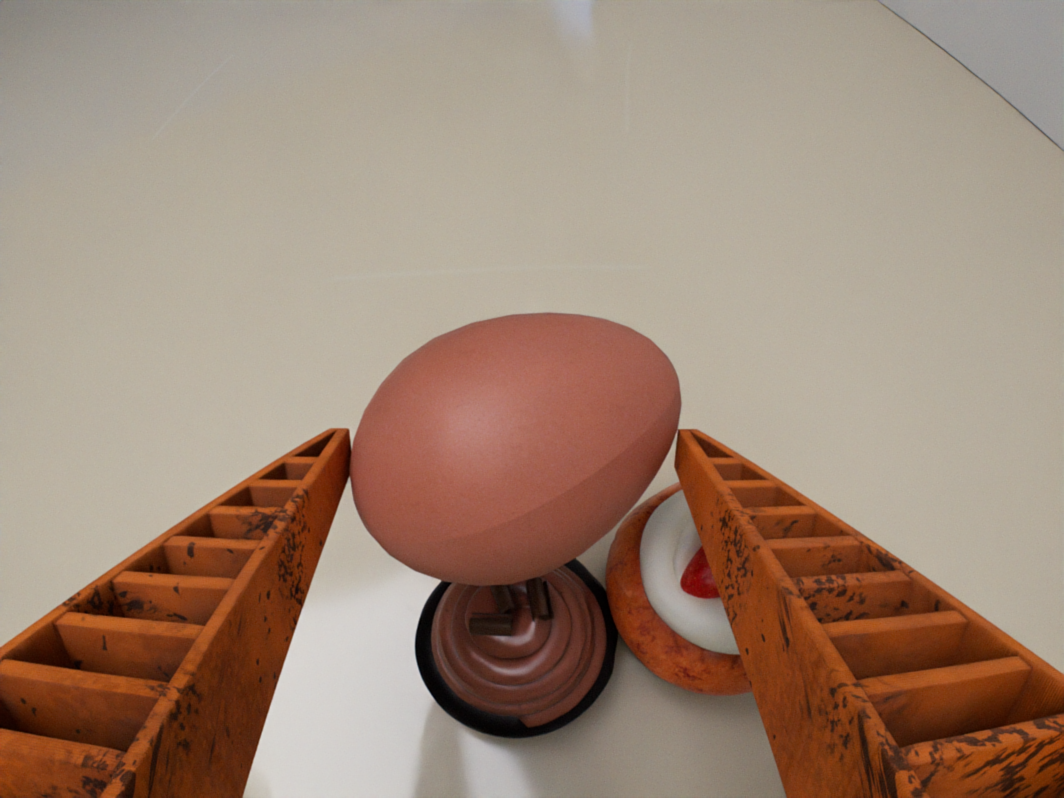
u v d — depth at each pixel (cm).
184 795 6.8
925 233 36.9
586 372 14.0
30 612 25.1
